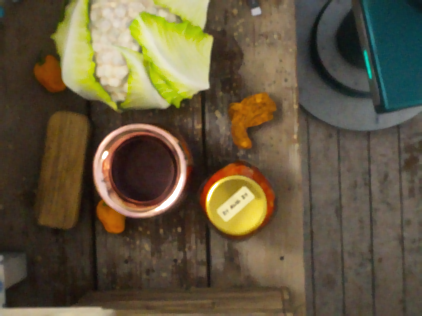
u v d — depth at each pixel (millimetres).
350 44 1393
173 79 713
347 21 1374
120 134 727
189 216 830
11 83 849
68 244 846
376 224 1669
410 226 1661
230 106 807
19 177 851
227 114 822
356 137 1669
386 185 1664
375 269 1672
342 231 1678
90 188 845
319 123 1678
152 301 764
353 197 1673
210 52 822
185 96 741
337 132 1675
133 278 839
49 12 842
